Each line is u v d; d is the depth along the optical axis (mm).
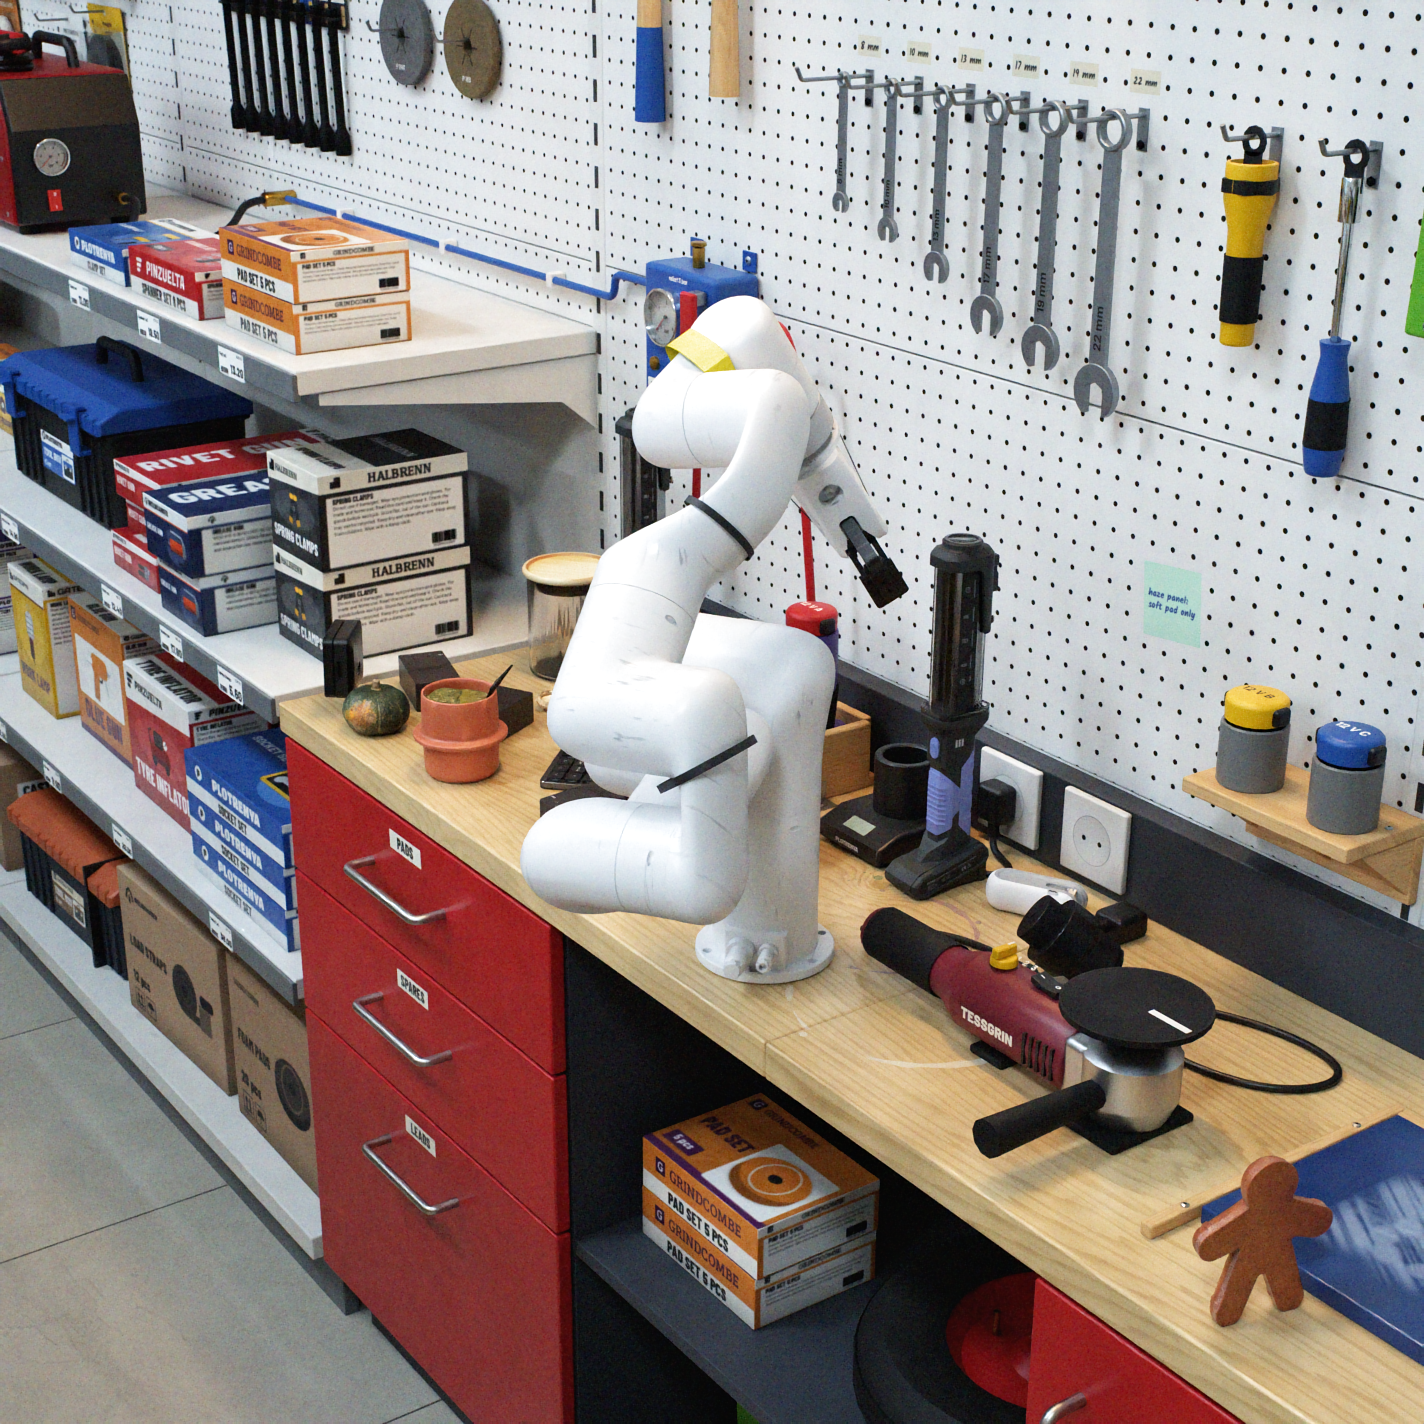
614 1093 2289
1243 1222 1507
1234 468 1936
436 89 2920
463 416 3056
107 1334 2942
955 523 2257
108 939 3546
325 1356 2903
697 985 1980
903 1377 1984
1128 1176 1706
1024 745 2238
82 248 3044
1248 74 1831
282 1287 3038
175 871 3049
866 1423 2059
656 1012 2288
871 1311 2092
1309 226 1814
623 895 1663
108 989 3517
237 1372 2872
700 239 2504
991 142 2041
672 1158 2248
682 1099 2348
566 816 1685
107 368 3344
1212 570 1983
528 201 2794
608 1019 2252
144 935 3352
